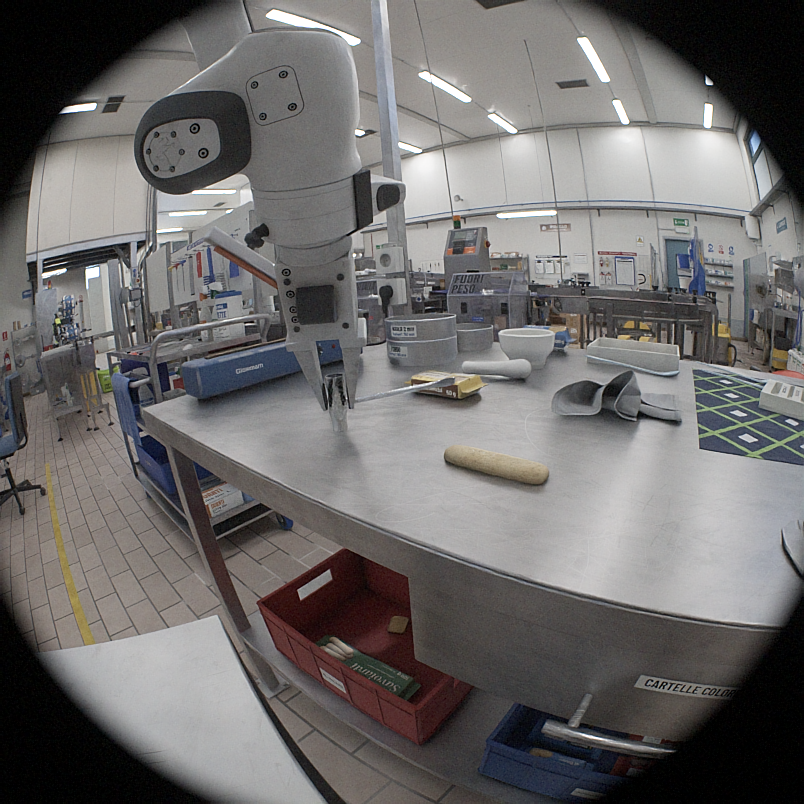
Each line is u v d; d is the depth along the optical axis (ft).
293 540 5.476
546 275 29.502
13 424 5.311
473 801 1.702
